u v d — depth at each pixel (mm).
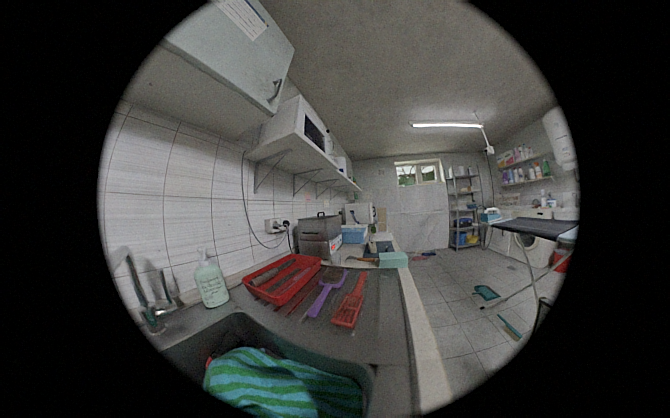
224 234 310
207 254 237
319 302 239
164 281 76
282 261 458
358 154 2352
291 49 297
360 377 75
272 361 105
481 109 674
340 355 102
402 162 2458
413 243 2235
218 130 266
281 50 245
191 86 93
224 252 295
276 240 549
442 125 1095
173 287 109
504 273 596
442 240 2017
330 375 89
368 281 340
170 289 99
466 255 1401
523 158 660
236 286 267
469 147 1617
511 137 828
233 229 347
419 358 69
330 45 413
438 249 2002
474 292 607
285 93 625
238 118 251
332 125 1378
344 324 168
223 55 92
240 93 175
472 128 1055
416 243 2213
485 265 932
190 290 146
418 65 489
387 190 2484
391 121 1279
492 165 1463
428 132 1417
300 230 587
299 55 462
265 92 233
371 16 212
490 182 1595
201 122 201
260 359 95
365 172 2653
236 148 368
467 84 482
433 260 1639
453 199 1985
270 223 483
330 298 271
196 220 225
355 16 221
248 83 176
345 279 367
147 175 94
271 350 150
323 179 943
